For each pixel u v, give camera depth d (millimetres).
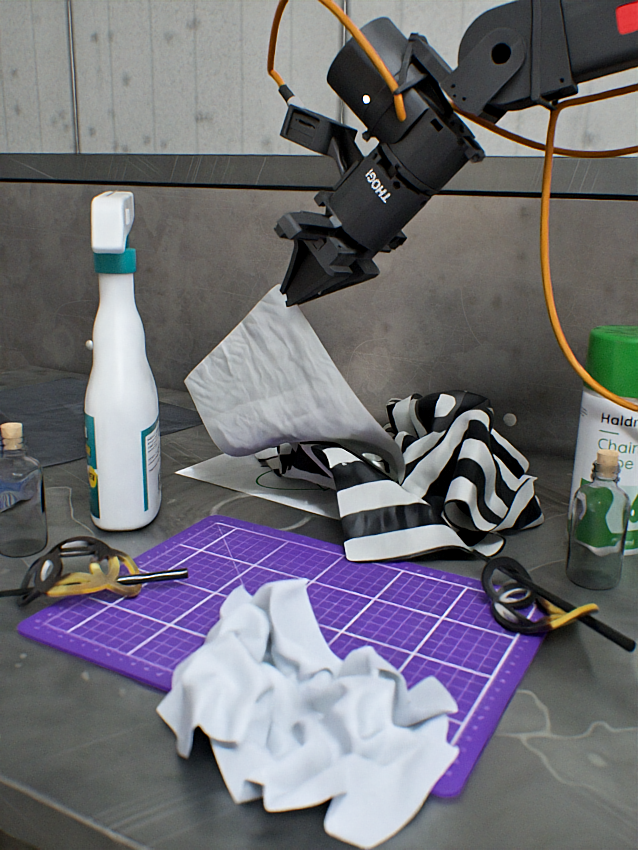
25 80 1143
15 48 1138
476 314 911
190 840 363
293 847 360
